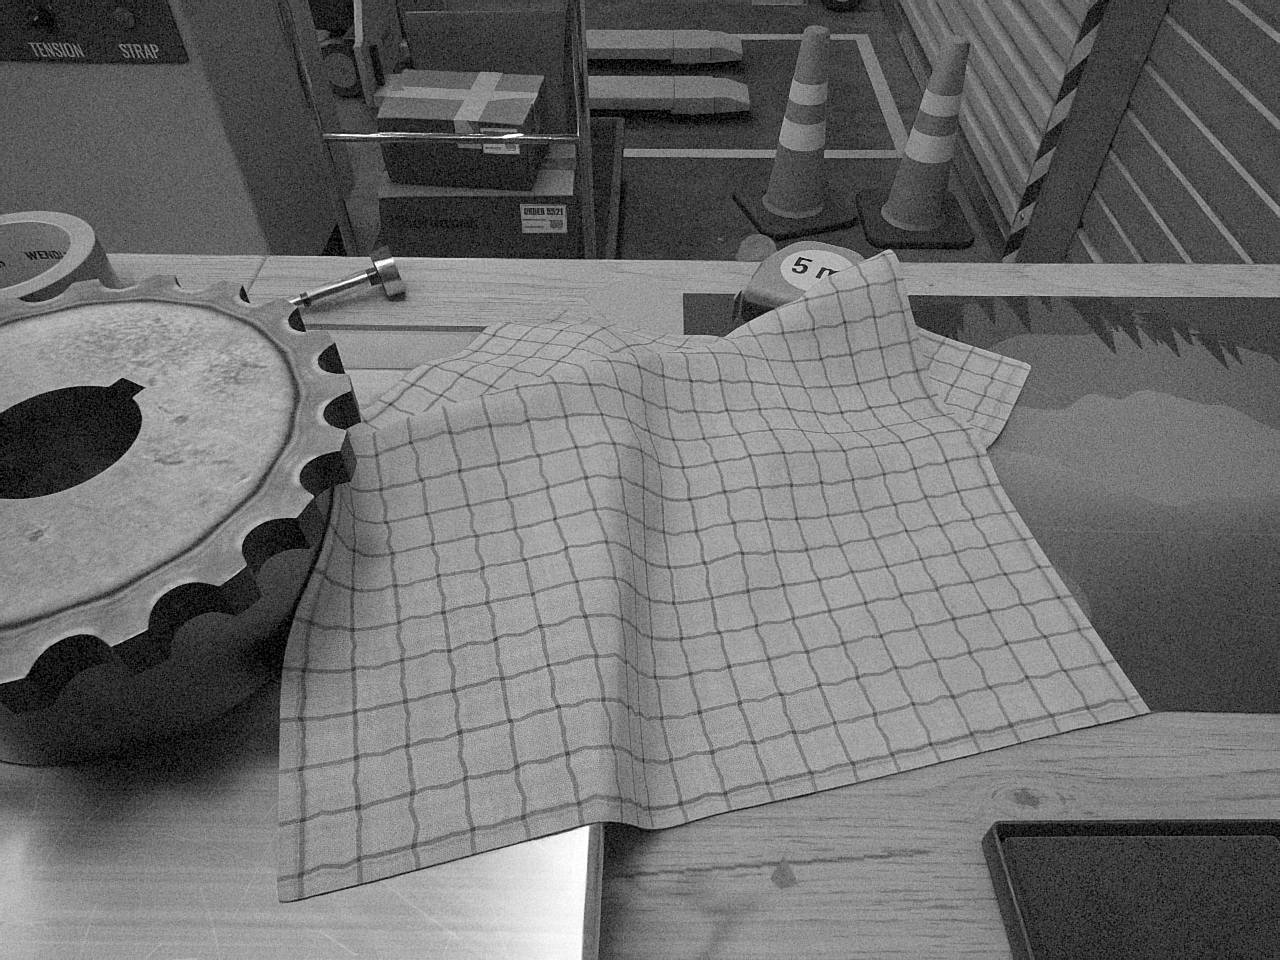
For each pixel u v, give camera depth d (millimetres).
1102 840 327
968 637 400
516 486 396
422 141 1591
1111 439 490
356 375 454
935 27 2771
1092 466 476
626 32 3022
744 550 421
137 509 289
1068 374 528
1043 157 1882
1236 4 1433
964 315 568
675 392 468
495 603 355
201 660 300
